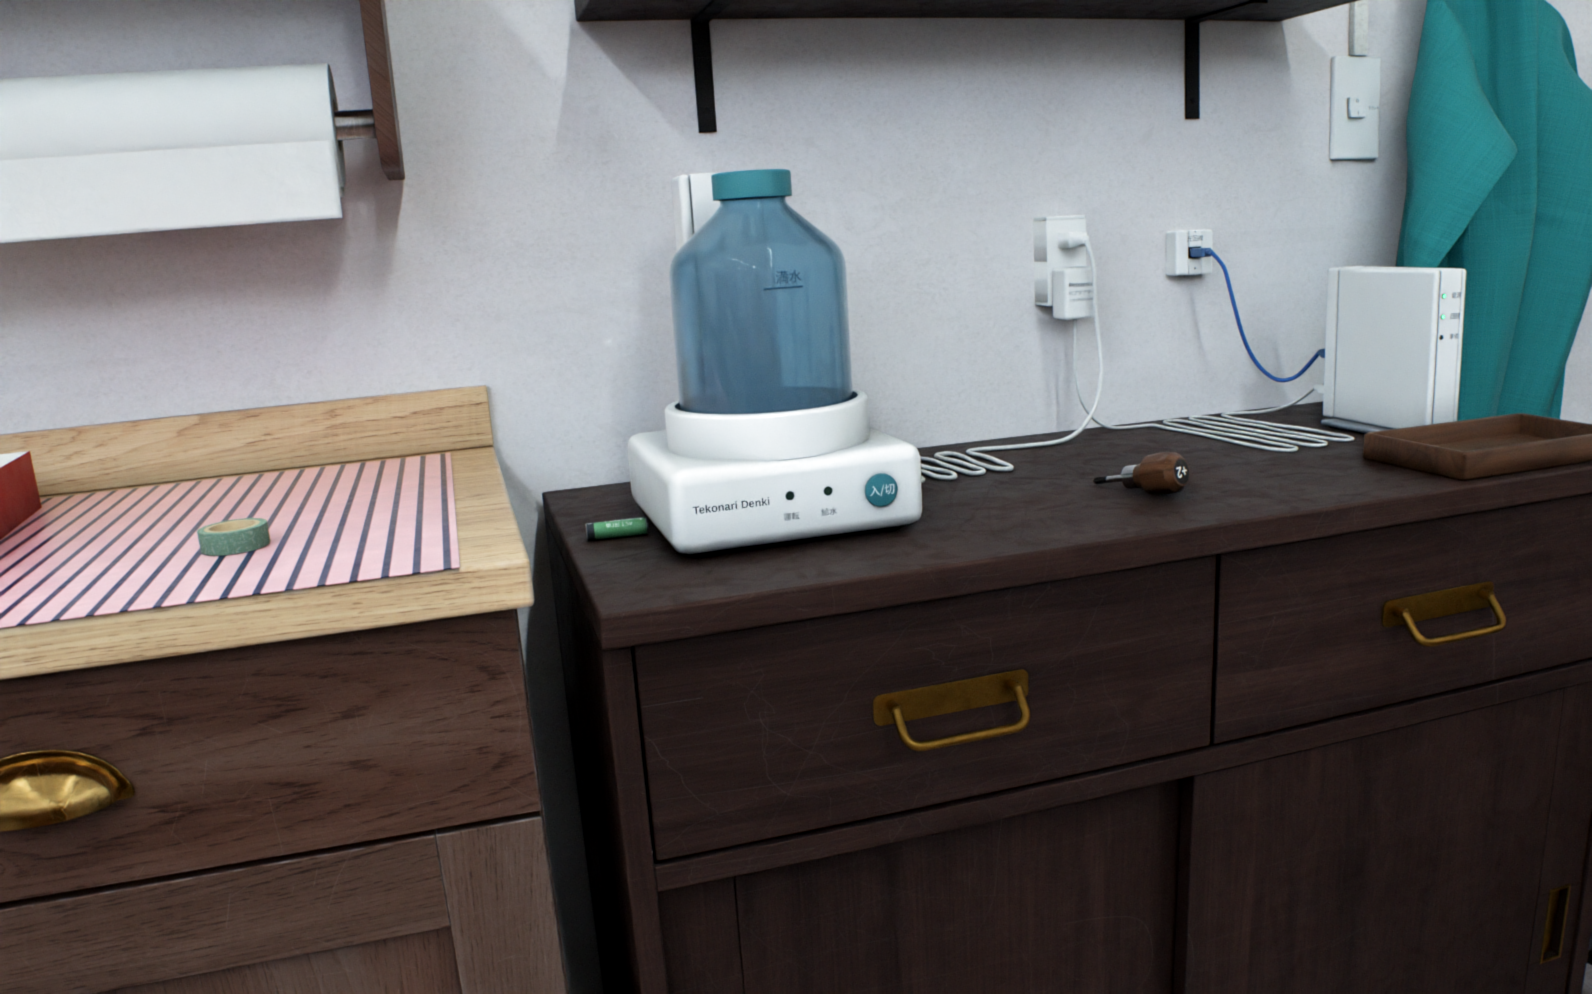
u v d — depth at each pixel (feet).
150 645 2.165
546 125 3.619
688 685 2.611
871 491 2.920
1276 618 3.054
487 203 3.618
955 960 3.086
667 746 2.628
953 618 2.769
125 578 2.365
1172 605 2.946
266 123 2.913
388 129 3.006
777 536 2.893
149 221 2.891
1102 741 2.973
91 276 3.337
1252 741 3.112
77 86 2.815
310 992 2.512
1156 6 3.858
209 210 2.926
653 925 2.707
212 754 2.320
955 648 2.788
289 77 2.947
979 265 4.136
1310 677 3.133
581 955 4.263
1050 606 2.840
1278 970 3.350
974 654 2.807
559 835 4.137
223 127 2.886
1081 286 4.049
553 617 3.962
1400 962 3.502
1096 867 3.156
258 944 2.430
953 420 4.235
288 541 2.601
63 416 3.394
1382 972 3.487
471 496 2.977
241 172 2.929
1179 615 2.959
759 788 2.717
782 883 2.881
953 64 3.952
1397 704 3.264
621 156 3.705
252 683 2.314
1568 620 3.390
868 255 4.011
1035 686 2.877
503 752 2.496
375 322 3.598
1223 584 2.979
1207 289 4.427
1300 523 2.962
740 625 2.574
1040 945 3.158
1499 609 3.194
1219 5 3.883
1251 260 4.457
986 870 3.050
